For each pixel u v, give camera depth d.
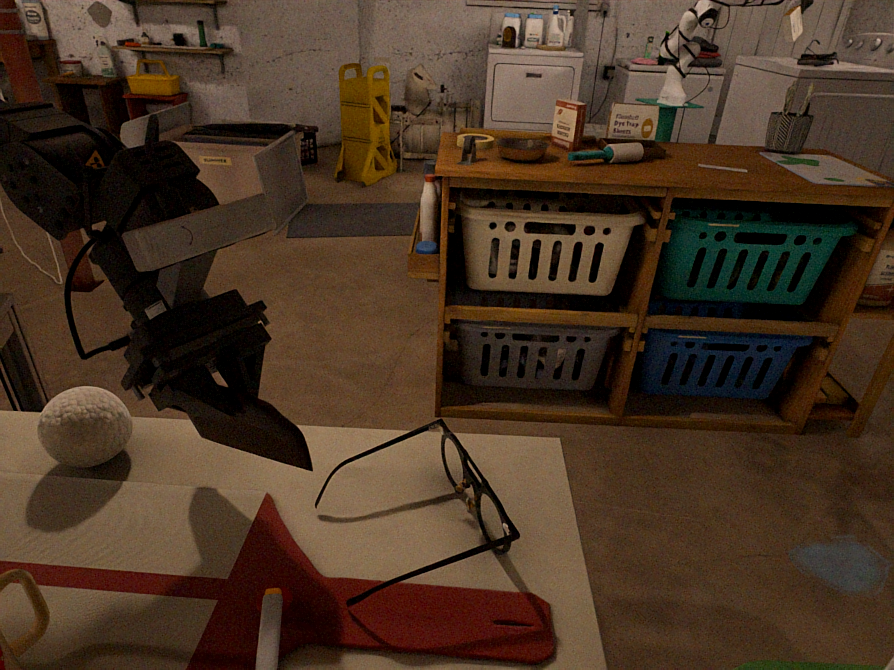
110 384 2.078
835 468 1.842
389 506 0.508
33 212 0.448
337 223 3.569
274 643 0.379
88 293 2.673
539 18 4.358
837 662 1.293
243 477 0.531
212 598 0.423
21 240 3.178
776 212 2.005
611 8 5.025
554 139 1.830
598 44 5.169
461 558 0.417
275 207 3.401
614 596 1.415
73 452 0.498
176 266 0.400
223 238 0.377
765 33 4.783
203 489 0.513
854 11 4.270
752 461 1.856
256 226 0.394
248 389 0.463
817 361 1.873
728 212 2.013
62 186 0.421
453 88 5.367
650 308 2.202
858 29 4.222
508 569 0.457
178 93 4.553
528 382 1.994
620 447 1.890
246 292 2.743
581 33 4.948
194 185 0.438
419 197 4.125
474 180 1.585
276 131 3.859
